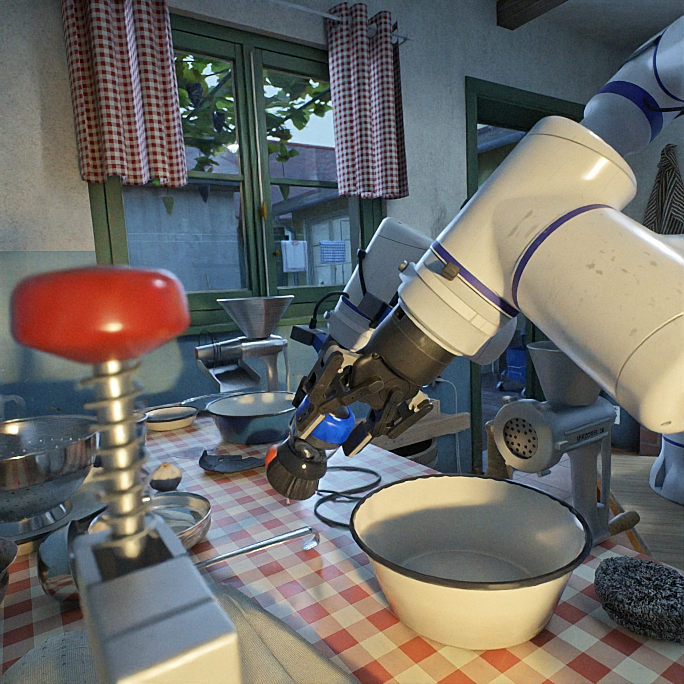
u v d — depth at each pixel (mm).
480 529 599
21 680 384
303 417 505
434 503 613
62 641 421
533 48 2683
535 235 368
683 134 2905
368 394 486
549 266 353
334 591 542
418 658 441
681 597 459
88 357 135
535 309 371
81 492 838
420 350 448
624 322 304
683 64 764
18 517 691
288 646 440
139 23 1513
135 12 1511
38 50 1498
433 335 439
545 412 534
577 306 332
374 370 479
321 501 767
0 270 1489
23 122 1491
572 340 342
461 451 2627
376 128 2085
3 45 1452
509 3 2448
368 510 561
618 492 1047
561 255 347
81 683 372
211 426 1214
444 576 551
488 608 415
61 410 1604
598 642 450
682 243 333
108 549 164
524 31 2635
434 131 2356
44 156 1526
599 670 418
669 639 447
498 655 440
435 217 2401
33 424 845
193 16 1755
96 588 137
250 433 1037
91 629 137
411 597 441
